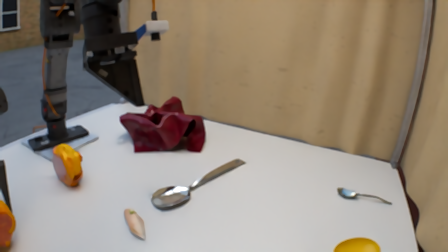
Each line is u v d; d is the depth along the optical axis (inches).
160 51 39.24
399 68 26.89
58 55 21.95
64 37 21.19
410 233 17.83
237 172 26.40
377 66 27.58
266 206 21.61
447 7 19.09
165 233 17.89
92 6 13.05
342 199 22.73
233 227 19.05
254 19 32.64
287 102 33.95
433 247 14.70
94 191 21.35
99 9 13.18
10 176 21.06
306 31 30.36
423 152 21.78
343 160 29.93
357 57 28.81
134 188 22.49
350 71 29.57
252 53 34.11
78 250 15.13
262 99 35.21
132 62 15.20
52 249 14.65
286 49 31.78
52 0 18.19
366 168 28.27
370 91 28.67
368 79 28.43
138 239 17.02
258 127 36.61
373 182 25.48
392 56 26.91
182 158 28.20
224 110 38.06
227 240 17.76
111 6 13.60
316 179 25.86
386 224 19.20
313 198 22.85
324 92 31.18
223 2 33.29
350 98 30.56
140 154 28.20
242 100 36.70
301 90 32.86
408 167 26.08
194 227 18.76
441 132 19.04
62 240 15.61
